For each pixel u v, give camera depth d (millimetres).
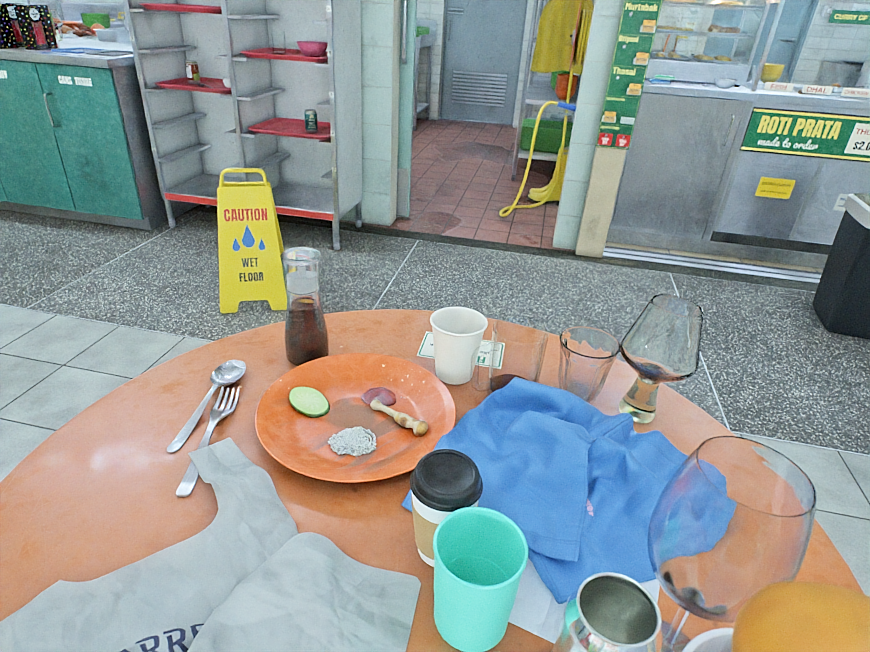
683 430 726
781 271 3100
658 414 752
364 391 756
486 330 924
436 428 680
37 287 2534
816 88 2748
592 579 403
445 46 6258
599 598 432
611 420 696
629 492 613
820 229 3029
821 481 1702
